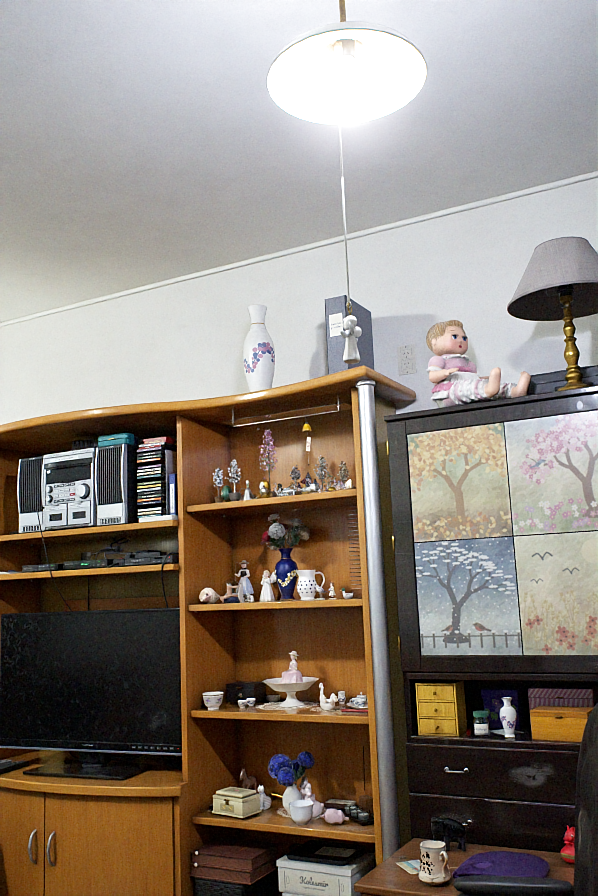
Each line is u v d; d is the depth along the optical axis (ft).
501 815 8.554
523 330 10.435
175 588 12.255
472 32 7.540
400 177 10.167
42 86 8.067
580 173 10.257
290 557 10.960
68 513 11.694
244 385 12.282
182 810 10.246
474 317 10.757
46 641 11.813
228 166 9.731
